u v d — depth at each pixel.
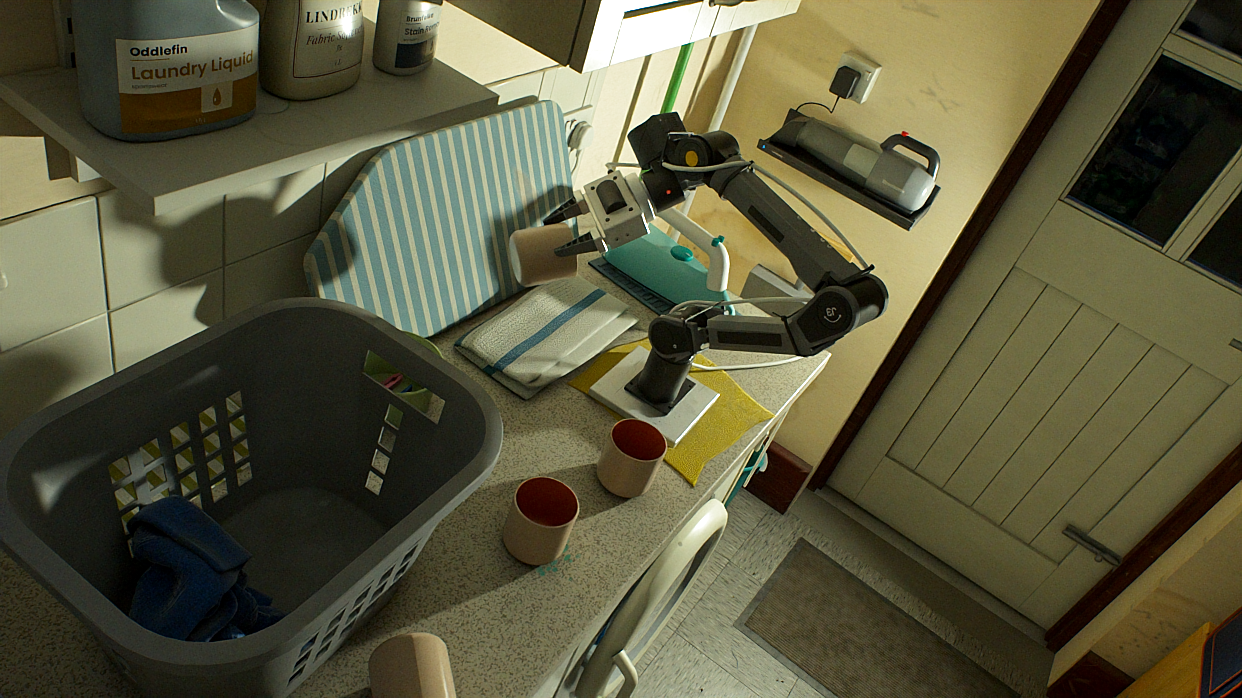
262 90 0.848
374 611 0.938
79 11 0.659
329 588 0.700
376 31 0.928
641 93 1.812
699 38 1.133
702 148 1.118
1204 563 1.980
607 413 1.314
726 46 2.044
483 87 0.990
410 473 0.996
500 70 1.359
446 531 1.070
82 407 0.766
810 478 2.636
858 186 1.989
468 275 1.362
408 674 0.834
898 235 2.065
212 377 0.889
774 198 1.111
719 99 2.010
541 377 1.308
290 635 0.661
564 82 1.519
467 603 1.002
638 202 1.185
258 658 0.647
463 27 1.229
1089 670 2.221
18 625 0.841
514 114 1.393
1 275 0.815
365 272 1.197
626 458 1.142
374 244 1.202
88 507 0.812
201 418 1.093
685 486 1.243
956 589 2.535
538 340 1.368
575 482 1.191
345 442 1.027
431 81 0.965
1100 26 1.784
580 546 1.110
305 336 0.962
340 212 1.151
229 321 0.896
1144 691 2.061
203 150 0.743
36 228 0.847
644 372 1.326
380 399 0.982
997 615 2.500
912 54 1.882
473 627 0.981
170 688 0.734
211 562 0.828
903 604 2.433
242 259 1.112
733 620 2.231
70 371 0.978
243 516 1.001
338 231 1.150
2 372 0.904
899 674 2.236
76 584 0.643
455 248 1.330
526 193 1.445
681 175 1.155
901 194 1.901
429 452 0.971
